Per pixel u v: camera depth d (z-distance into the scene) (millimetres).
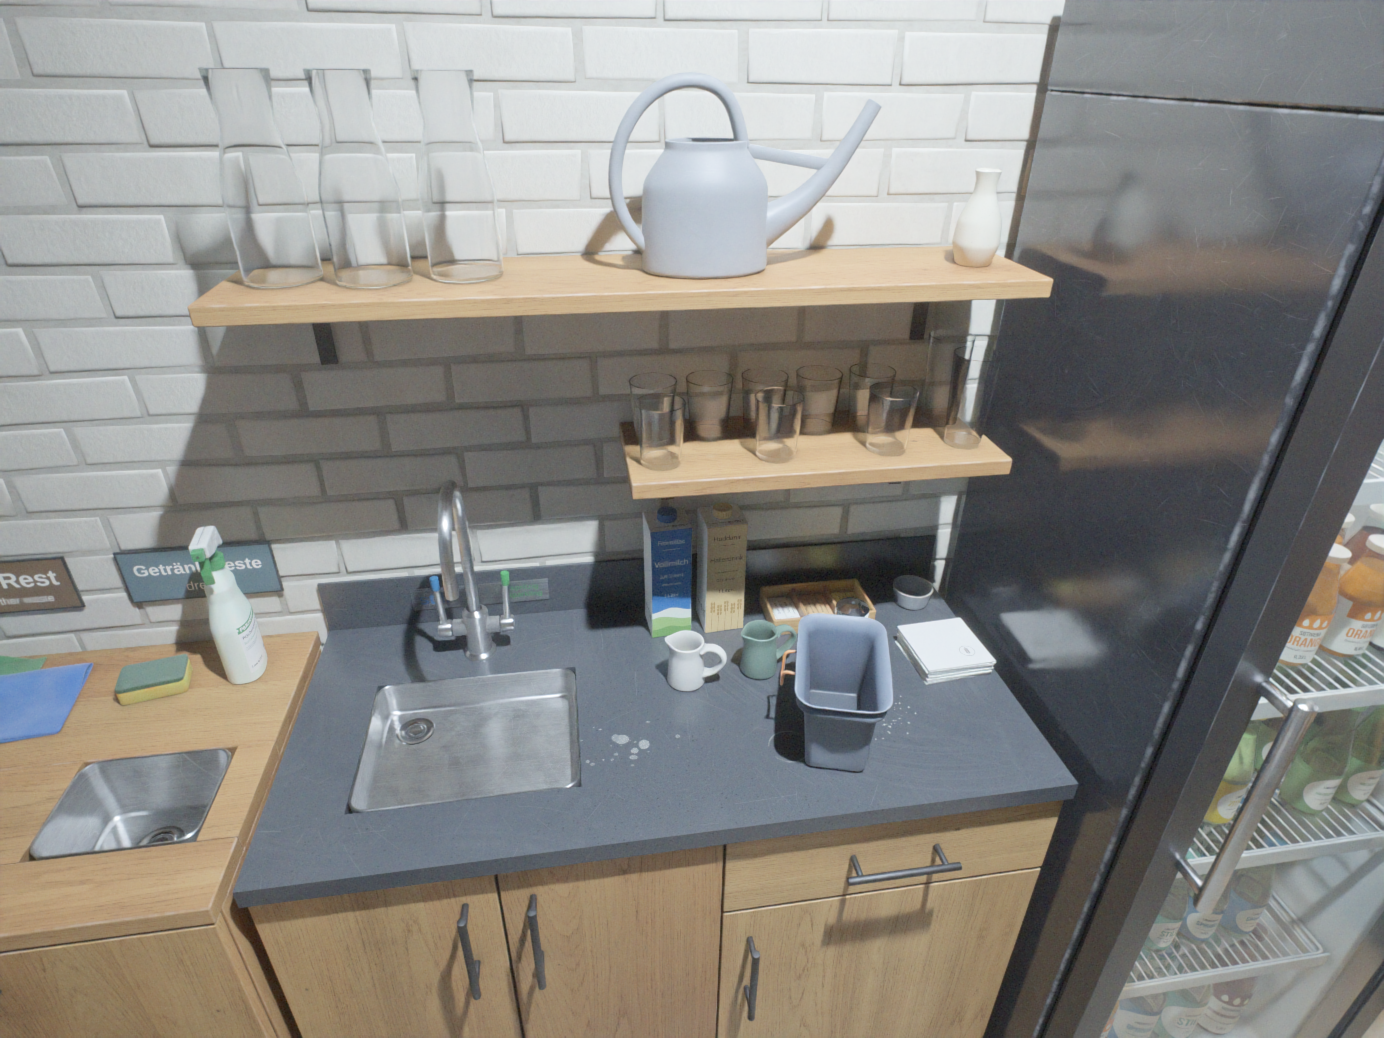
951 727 1244
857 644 1260
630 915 1154
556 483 1379
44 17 967
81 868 1016
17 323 1125
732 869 1139
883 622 1475
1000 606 1368
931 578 1611
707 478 1158
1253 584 850
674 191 1017
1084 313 1094
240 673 1302
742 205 1033
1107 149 1025
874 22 1111
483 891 1078
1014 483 1298
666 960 1221
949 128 1194
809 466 1195
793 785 1142
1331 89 727
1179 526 949
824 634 1262
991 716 1266
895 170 1210
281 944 1066
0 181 1040
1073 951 1241
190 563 1333
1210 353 885
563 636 1430
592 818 1090
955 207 1254
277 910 1033
